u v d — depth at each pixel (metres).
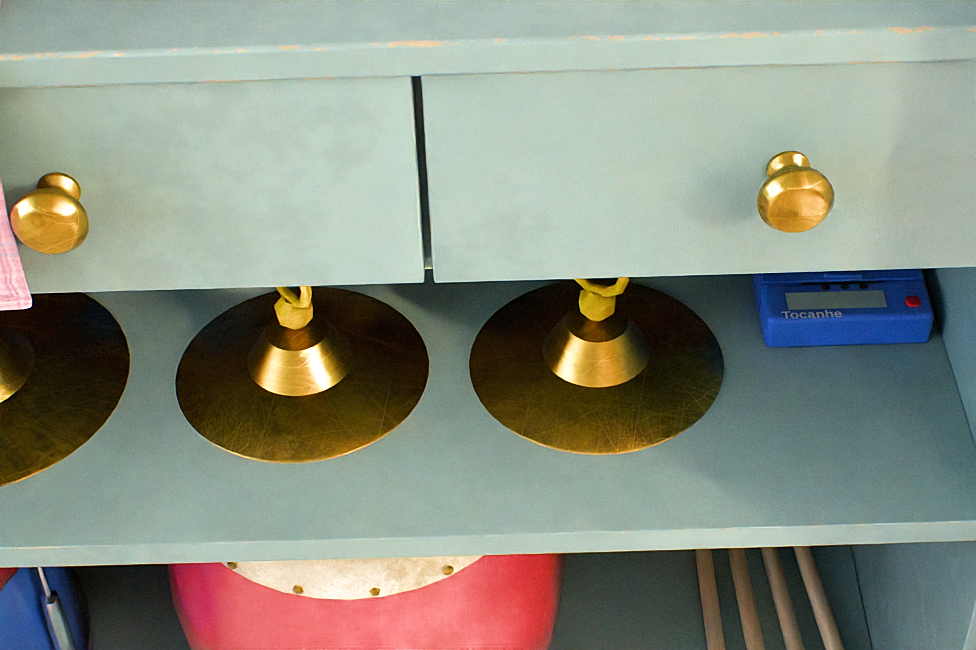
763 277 1.116
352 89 0.761
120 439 1.059
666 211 0.811
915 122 0.779
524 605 1.176
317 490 1.026
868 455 1.036
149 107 0.766
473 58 0.746
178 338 1.125
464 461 1.040
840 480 1.022
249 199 0.802
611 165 0.792
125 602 1.399
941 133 0.783
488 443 1.051
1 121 0.769
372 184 0.797
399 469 1.036
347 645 1.121
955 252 0.832
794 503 1.010
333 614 1.111
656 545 1.006
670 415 1.058
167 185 0.795
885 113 0.775
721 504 1.011
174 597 1.217
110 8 0.766
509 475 1.031
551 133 0.780
